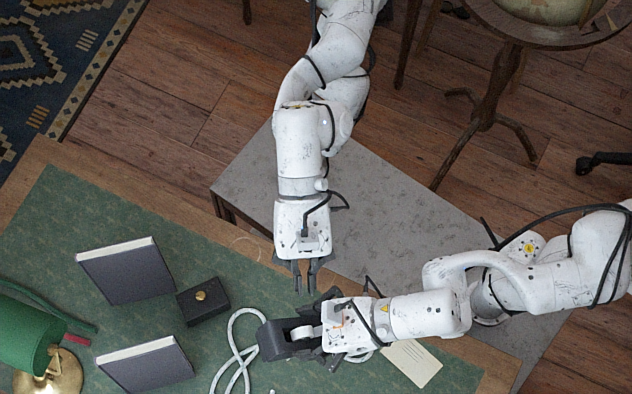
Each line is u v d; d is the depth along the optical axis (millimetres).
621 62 2483
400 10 2550
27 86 2483
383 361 1443
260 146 1774
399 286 1675
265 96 2467
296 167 1052
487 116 2174
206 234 1520
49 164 1566
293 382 1434
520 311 1388
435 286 1107
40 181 1556
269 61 2503
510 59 1924
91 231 1524
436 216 1719
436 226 1713
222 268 1499
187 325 1454
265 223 1721
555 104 2444
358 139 2420
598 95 2451
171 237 1518
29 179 1559
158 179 2392
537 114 2435
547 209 2345
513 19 1578
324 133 1057
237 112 2453
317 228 1115
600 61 2486
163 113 2456
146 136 2434
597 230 1024
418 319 1058
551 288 1063
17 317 1106
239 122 2443
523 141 2278
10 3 2572
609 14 1578
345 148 1769
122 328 1468
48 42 2528
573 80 2467
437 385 1429
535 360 1625
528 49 2268
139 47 2524
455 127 2427
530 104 2446
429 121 2434
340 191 1740
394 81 2432
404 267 1687
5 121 2449
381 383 1432
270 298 1481
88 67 2499
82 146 2427
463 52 2502
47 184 1554
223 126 2440
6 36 2536
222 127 2439
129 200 1543
